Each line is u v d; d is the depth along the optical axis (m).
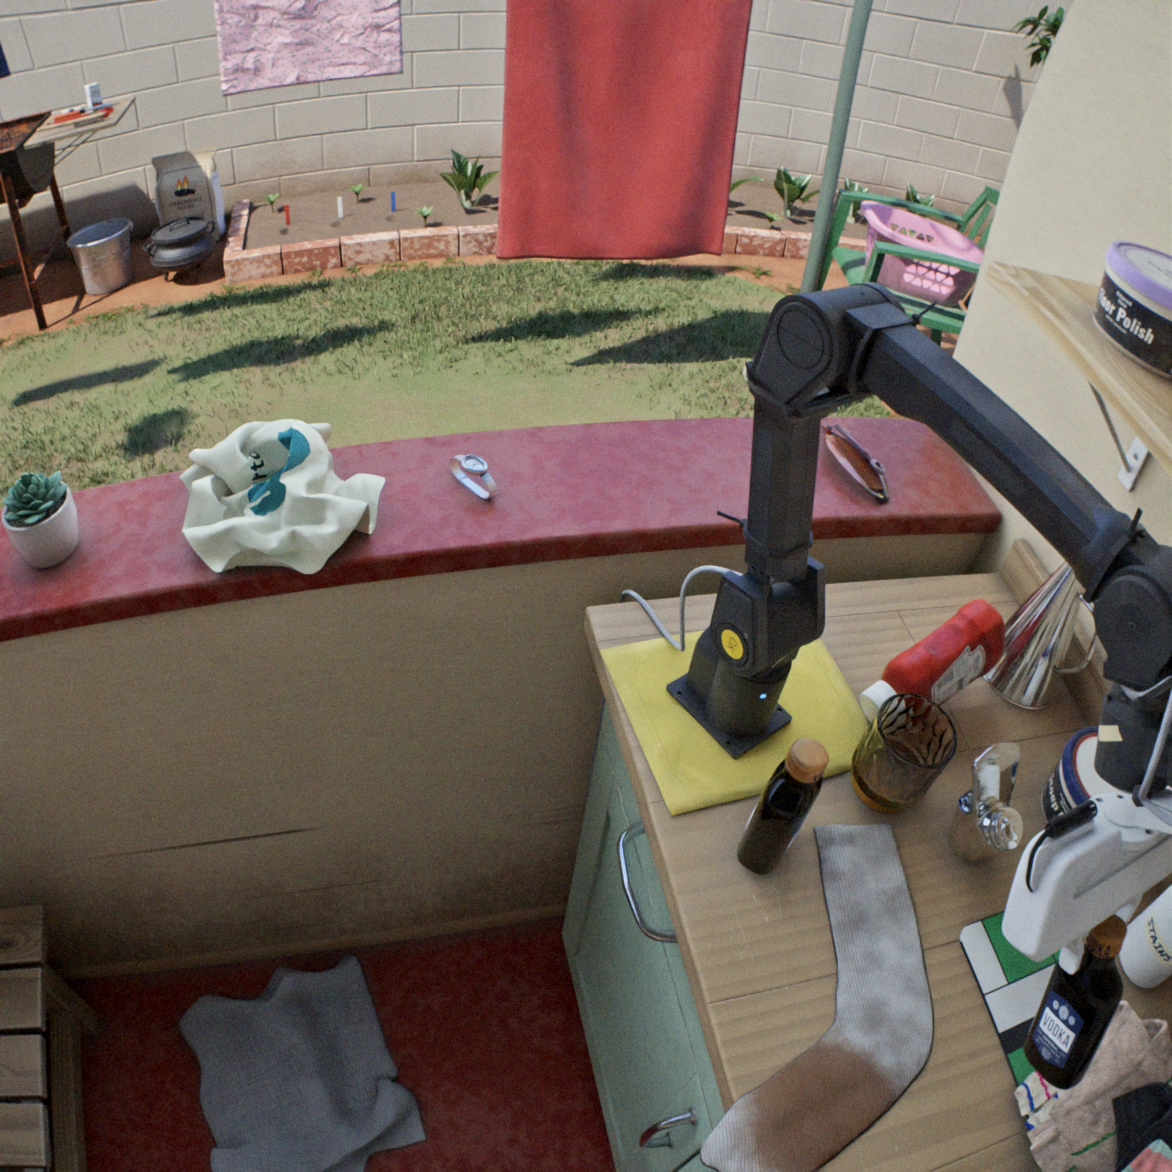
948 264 2.170
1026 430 0.460
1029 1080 0.655
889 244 2.204
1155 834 0.466
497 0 2.836
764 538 0.688
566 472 0.997
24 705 0.990
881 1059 0.679
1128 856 0.487
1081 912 0.481
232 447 0.900
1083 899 0.477
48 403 2.702
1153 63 0.582
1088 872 0.468
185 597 0.900
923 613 0.967
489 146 3.478
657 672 0.899
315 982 1.613
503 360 2.796
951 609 0.974
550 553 0.950
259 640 0.990
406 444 1.020
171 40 2.704
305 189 3.497
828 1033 0.695
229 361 2.800
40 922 1.226
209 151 3.078
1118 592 0.411
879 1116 0.654
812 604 0.753
